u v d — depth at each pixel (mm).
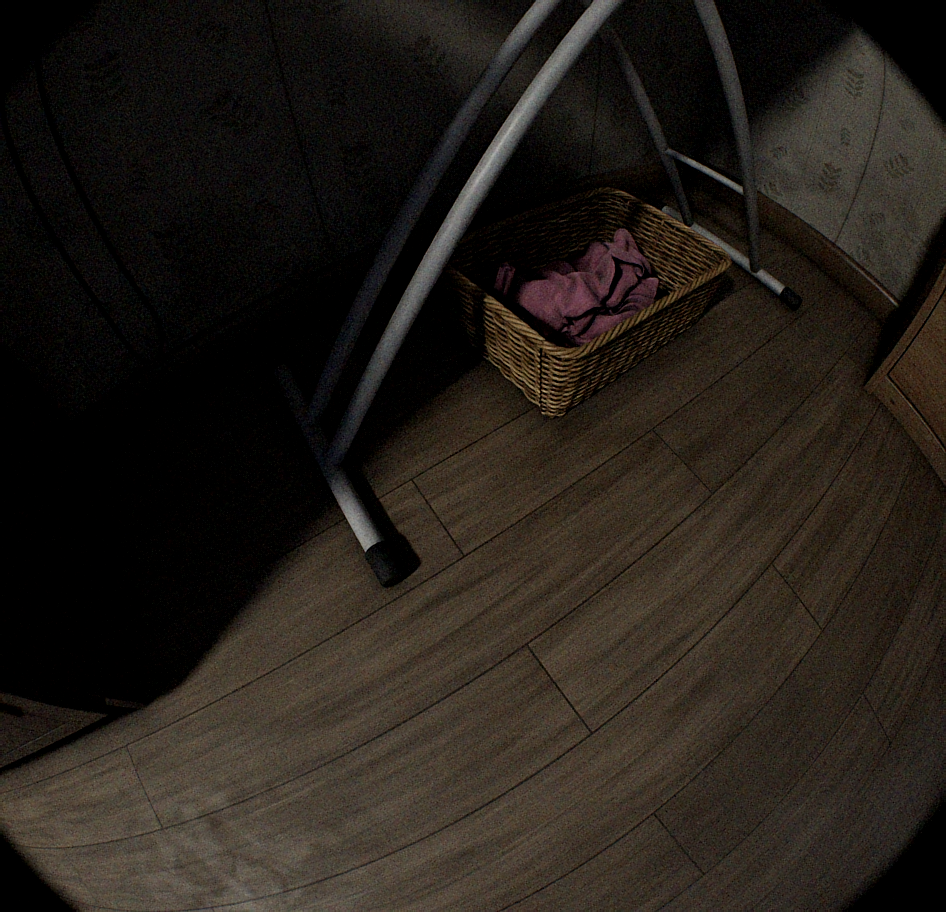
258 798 319
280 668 390
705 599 398
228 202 441
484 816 312
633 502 459
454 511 468
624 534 442
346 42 351
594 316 536
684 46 528
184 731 351
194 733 351
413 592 426
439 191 605
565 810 309
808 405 512
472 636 401
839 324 601
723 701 343
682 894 240
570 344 544
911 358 408
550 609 409
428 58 417
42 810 249
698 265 542
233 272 520
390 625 410
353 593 428
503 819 309
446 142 329
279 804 317
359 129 461
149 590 433
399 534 458
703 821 282
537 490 474
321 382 476
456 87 472
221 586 435
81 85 198
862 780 252
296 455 516
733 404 518
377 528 444
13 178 214
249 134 388
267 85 350
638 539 438
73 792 285
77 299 391
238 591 432
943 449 407
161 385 556
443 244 340
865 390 520
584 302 495
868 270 592
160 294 472
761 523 433
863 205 516
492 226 525
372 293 416
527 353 450
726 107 655
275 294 581
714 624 384
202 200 418
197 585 436
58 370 430
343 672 387
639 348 513
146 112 287
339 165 489
